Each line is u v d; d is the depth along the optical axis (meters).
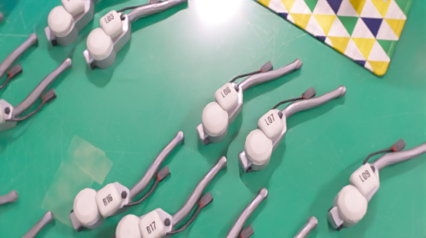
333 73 0.563
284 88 0.560
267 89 0.561
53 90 0.566
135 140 0.548
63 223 0.521
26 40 0.585
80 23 0.588
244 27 0.589
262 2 0.595
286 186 0.523
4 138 0.556
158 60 0.580
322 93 0.556
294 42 0.579
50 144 0.551
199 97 0.561
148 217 0.484
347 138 0.537
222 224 0.513
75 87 0.573
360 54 0.565
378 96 0.551
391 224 0.504
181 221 0.516
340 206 0.483
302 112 0.549
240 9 0.597
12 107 0.548
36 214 0.526
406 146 0.531
